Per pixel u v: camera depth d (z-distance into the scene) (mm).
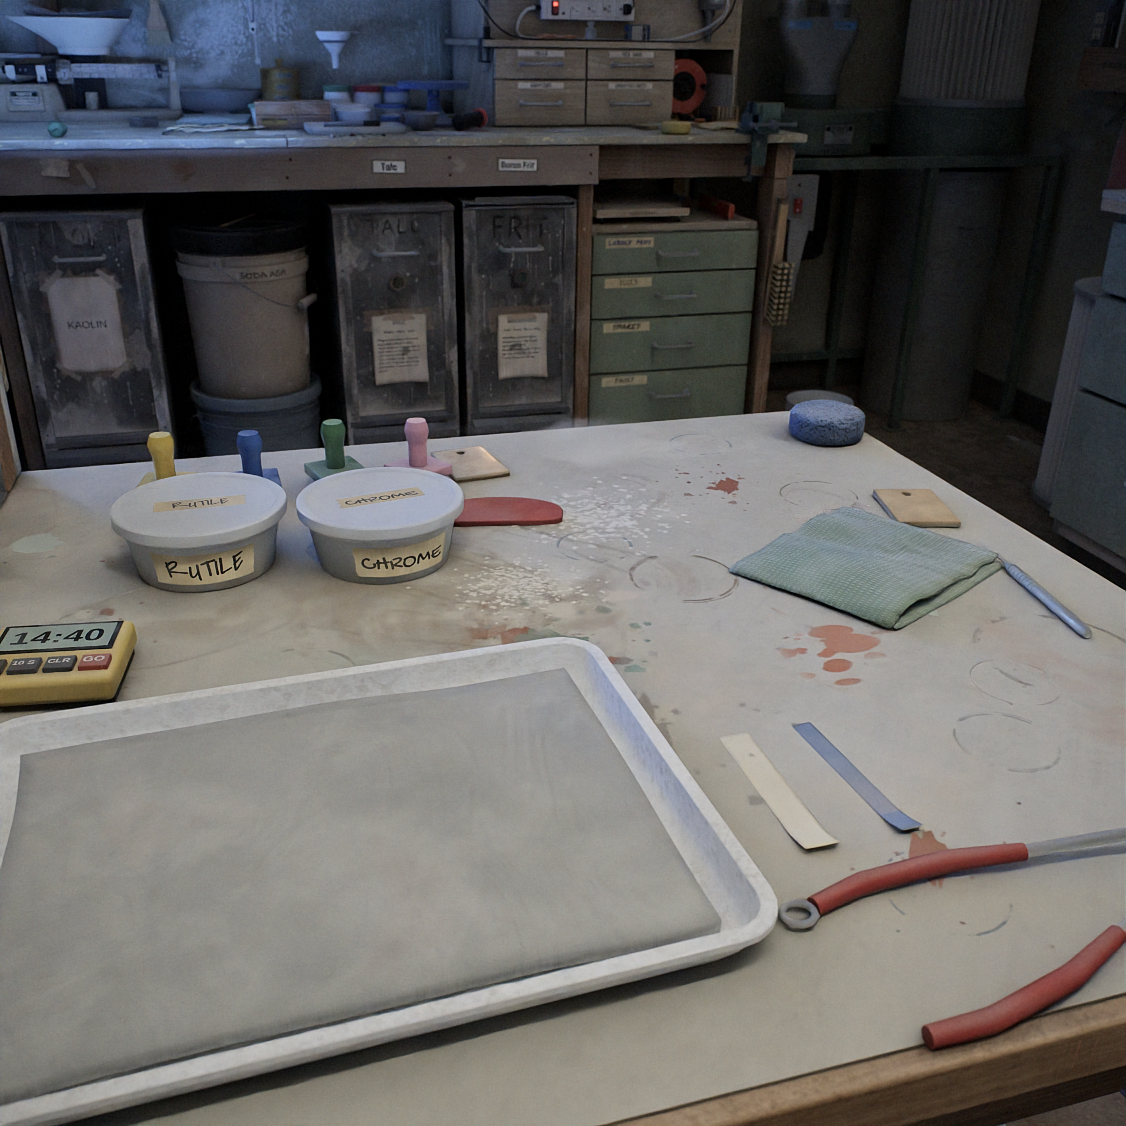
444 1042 425
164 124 2711
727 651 700
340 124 2614
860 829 544
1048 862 524
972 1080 427
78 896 474
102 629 666
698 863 513
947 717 635
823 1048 425
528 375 2790
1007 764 595
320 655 688
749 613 747
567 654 664
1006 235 3633
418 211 2538
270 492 804
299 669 672
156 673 665
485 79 2831
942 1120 521
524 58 2744
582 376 2884
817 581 770
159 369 2530
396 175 2510
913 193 3408
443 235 2582
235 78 3061
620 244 2797
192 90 3022
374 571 768
